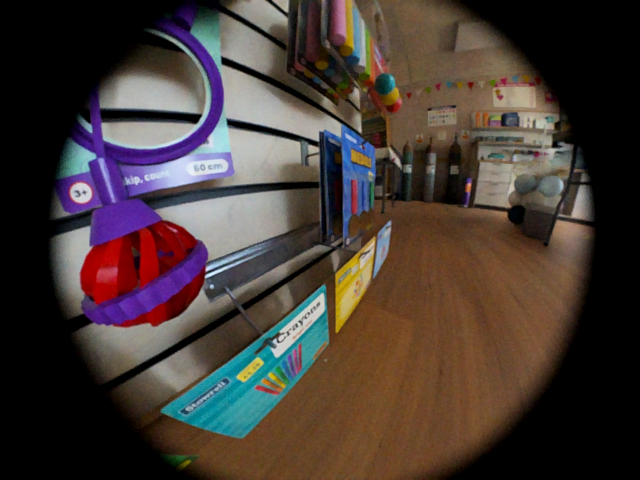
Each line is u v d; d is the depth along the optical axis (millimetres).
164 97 85
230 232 189
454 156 2102
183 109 105
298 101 230
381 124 2978
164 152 80
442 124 2184
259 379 106
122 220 53
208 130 102
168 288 66
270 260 254
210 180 153
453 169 2195
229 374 81
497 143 1583
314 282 386
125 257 54
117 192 53
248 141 181
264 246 242
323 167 183
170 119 104
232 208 185
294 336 142
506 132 1461
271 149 215
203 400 62
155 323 64
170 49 66
